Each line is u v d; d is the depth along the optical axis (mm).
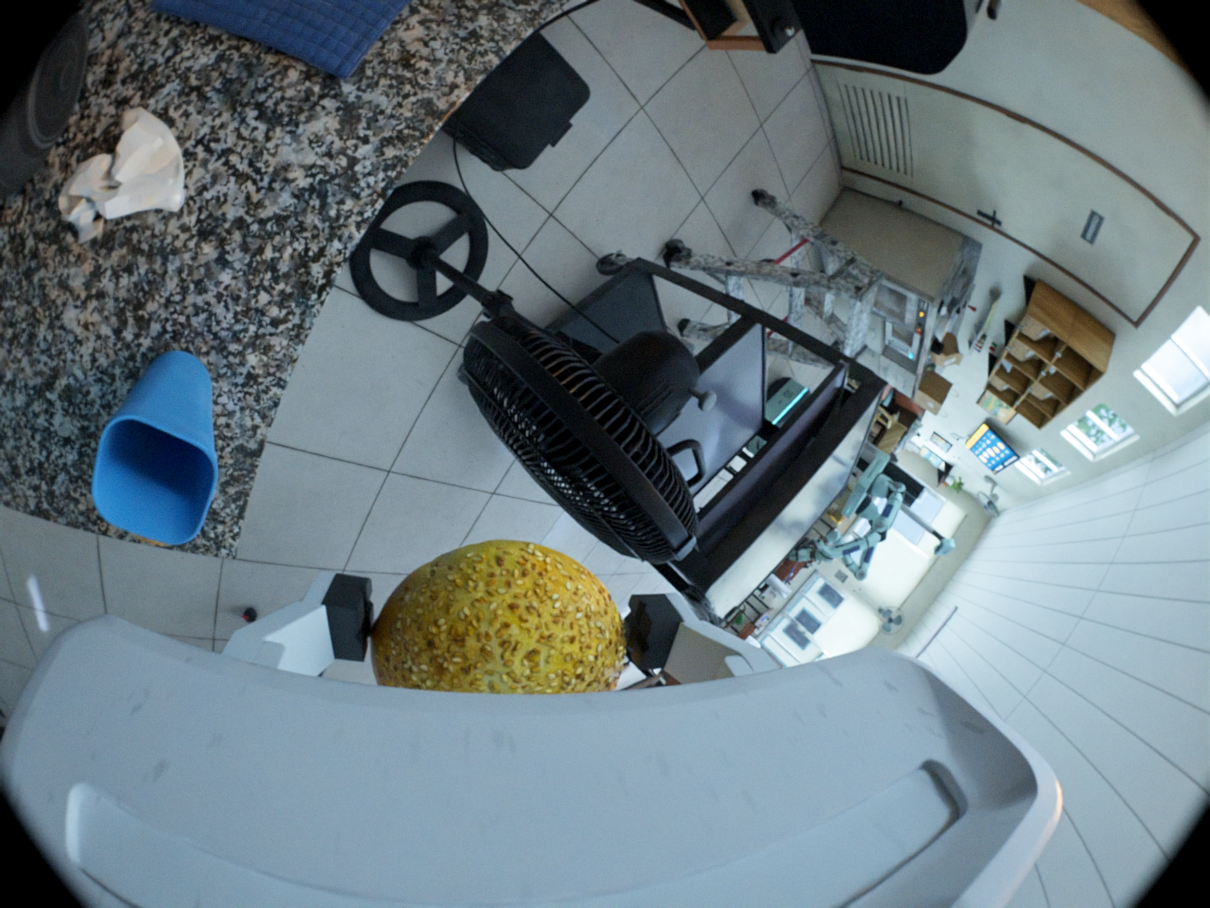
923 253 1835
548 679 89
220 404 196
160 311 139
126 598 791
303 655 75
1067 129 592
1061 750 811
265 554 1201
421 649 84
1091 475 2081
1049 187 918
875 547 2679
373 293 1012
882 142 1581
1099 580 1345
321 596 84
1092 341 1197
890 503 2234
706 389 1128
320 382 1067
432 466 1532
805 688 75
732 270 1478
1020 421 2676
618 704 67
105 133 54
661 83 1119
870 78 1225
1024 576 2622
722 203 1660
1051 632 1620
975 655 2602
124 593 781
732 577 889
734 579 919
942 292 1753
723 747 59
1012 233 1360
